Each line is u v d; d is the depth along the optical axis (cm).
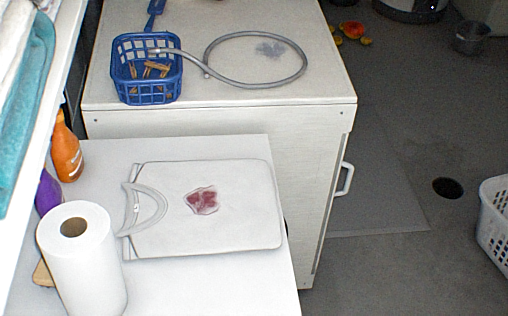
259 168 120.5
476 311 196.5
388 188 240.3
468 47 328.5
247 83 133.9
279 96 130.5
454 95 299.1
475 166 255.8
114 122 128.6
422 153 260.7
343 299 197.1
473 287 204.2
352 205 231.3
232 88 131.9
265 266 103.0
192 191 113.8
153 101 123.8
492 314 195.9
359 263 209.6
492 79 313.5
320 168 149.3
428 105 290.6
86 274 79.6
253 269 102.3
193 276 100.4
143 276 99.8
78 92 182.4
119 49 142.3
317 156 145.5
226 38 148.3
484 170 254.0
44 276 94.0
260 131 136.4
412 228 223.8
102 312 88.3
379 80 306.1
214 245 104.0
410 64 320.7
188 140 129.1
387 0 355.8
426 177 248.2
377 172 247.6
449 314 194.9
